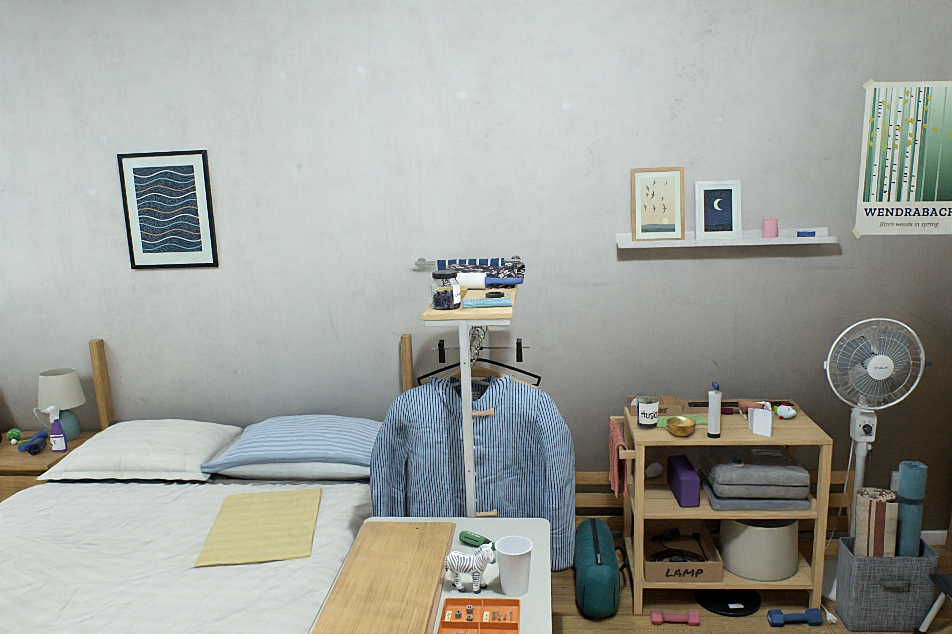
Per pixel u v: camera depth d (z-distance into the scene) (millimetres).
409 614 1573
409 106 3044
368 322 3249
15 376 3459
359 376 3304
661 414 2929
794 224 3003
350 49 3019
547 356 3208
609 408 3231
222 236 3229
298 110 3088
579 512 3343
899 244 2981
